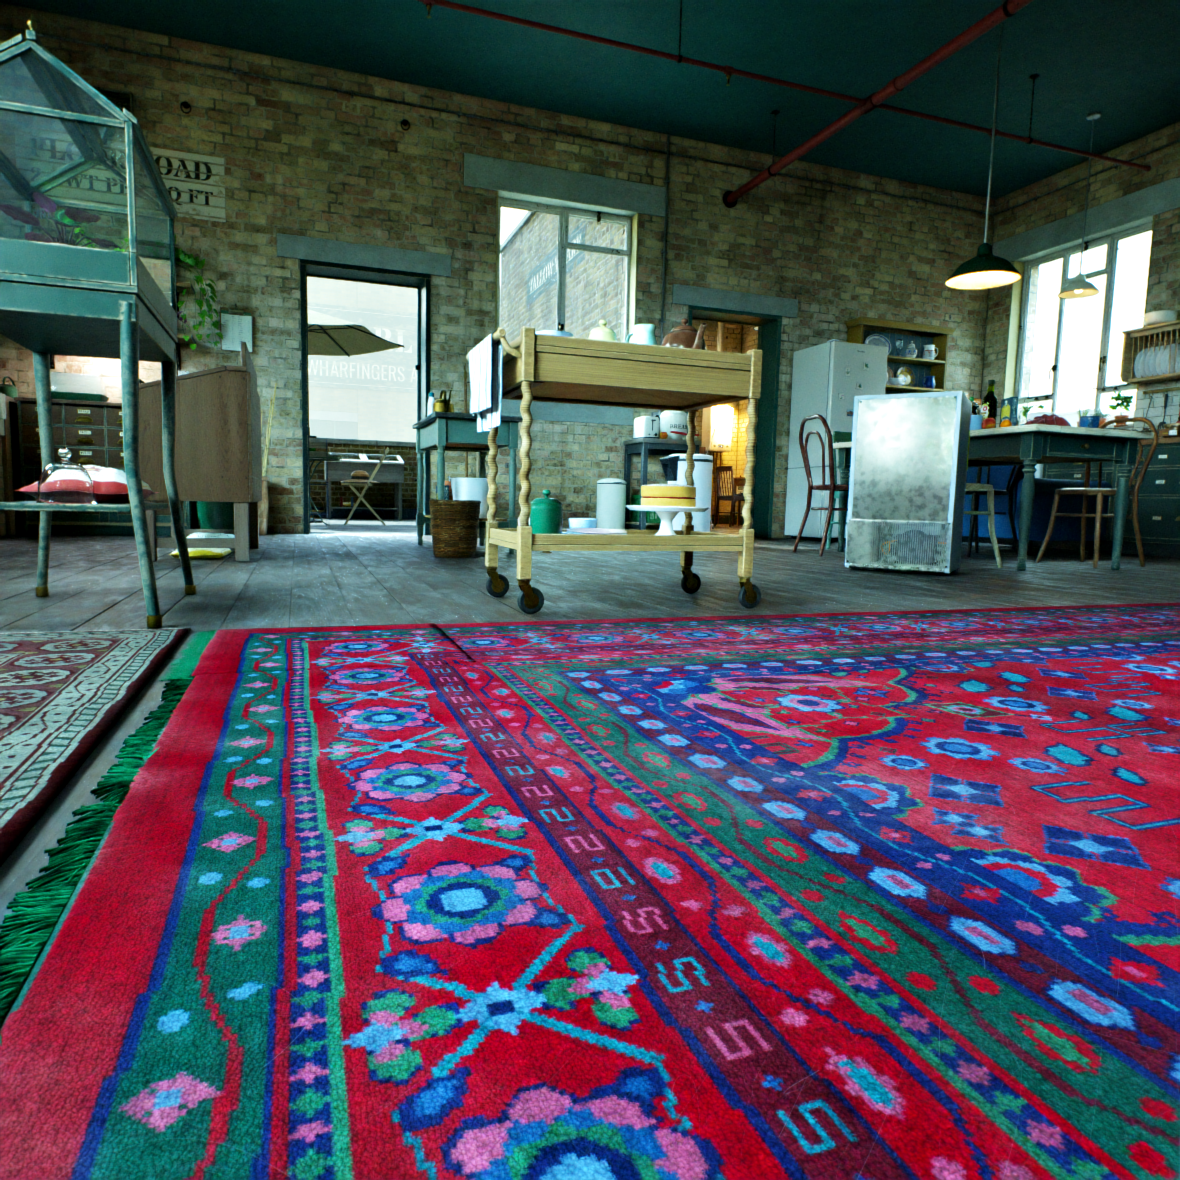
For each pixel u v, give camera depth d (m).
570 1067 0.428
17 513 5.666
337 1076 0.416
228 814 0.751
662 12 5.260
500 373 2.142
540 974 0.511
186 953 0.523
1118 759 0.983
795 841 0.720
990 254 4.839
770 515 7.747
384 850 0.682
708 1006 0.482
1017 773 0.920
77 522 5.423
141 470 3.468
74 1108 0.390
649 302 7.099
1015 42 5.501
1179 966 0.535
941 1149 0.378
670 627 1.957
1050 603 2.746
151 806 0.765
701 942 0.552
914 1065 0.435
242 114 5.873
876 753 0.983
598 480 6.995
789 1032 0.460
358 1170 0.359
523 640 1.723
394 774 0.871
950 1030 0.465
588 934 0.559
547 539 2.165
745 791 0.844
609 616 2.178
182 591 2.500
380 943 0.541
